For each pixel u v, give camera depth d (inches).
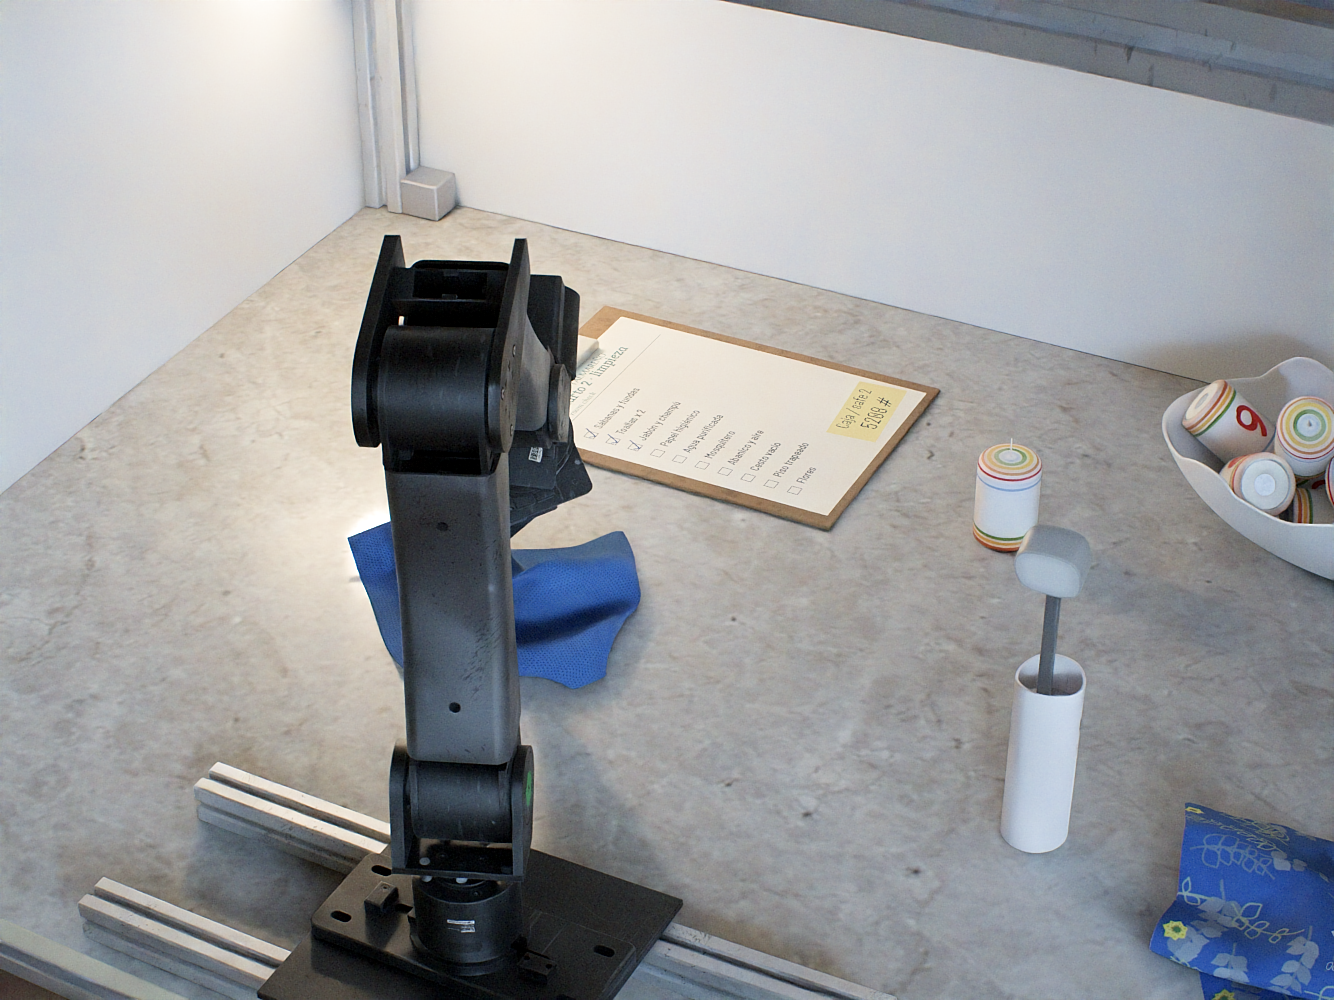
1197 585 73.59
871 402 81.78
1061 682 62.76
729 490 77.69
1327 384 77.38
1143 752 67.31
